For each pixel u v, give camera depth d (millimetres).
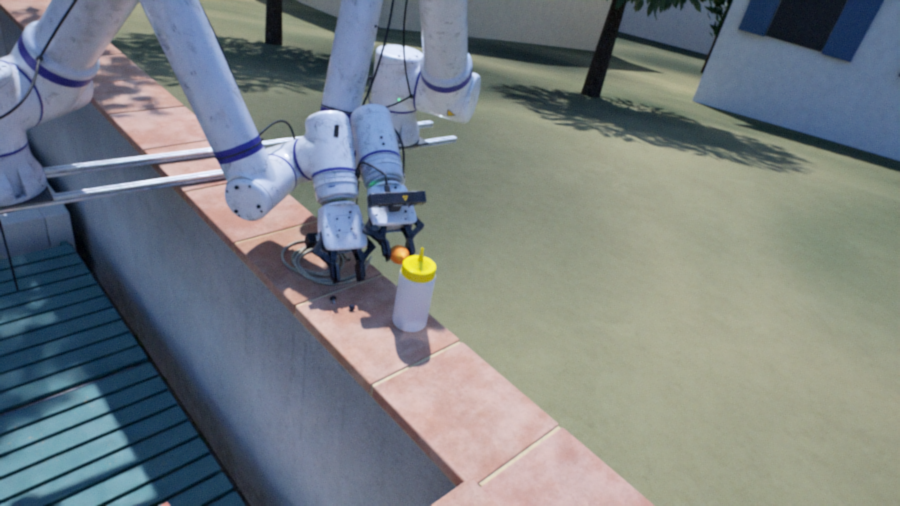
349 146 1355
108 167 1637
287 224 1567
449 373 1215
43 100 1407
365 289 1396
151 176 1841
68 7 1285
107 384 1918
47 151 2837
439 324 1336
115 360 2003
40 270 2305
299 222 1584
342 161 1331
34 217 2479
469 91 1870
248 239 1489
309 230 1560
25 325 2066
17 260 2331
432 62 1747
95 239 2606
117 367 1981
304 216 1613
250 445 1831
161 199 1830
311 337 1334
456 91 1839
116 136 1991
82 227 2729
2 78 1293
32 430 1743
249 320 1573
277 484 1746
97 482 1653
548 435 1128
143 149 1774
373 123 1403
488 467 1042
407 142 2027
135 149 1832
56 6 1298
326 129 1333
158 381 1960
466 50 1749
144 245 2092
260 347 1567
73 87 1426
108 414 1843
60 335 2054
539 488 1024
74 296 2219
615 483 1059
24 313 2110
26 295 2184
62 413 1805
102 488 1633
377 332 1280
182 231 1769
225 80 1180
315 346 1331
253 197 1244
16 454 1675
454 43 1669
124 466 1696
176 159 1740
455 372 1220
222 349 1787
